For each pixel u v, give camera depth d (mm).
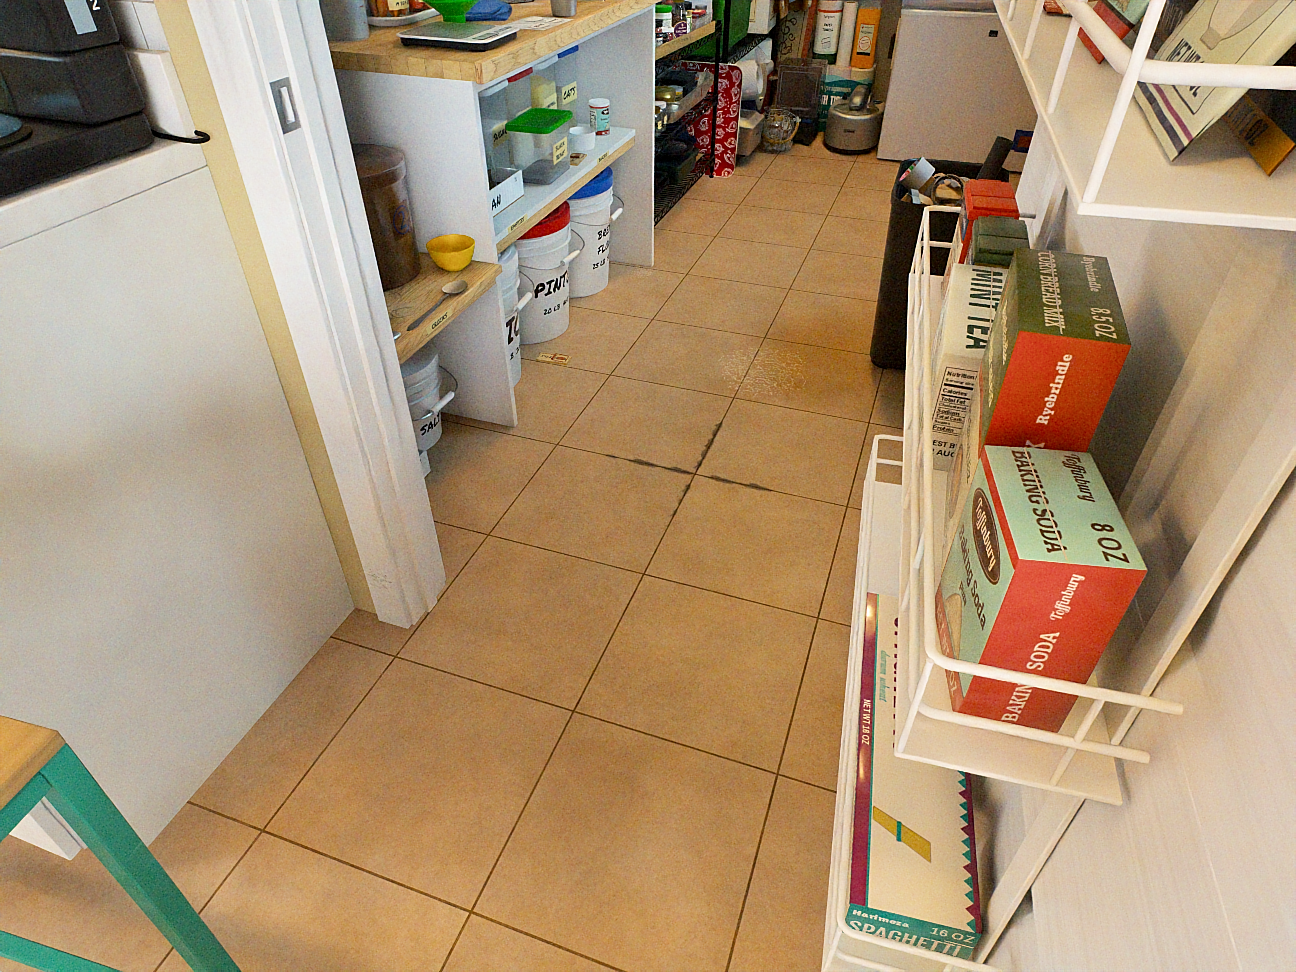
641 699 1494
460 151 1749
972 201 604
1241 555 283
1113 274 474
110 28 965
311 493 1466
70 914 1204
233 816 1320
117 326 1041
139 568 1152
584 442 2126
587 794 1347
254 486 1329
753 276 2920
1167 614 314
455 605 1678
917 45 3603
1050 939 390
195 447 1199
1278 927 239
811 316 2677
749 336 2572
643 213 2875
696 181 3506
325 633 1596
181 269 1112
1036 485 325
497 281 1922
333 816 1319
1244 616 275
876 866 499
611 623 1638
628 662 1561
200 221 1124
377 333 1320
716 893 1221
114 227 1010
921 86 3691
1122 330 332
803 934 1176
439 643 1599
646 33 2520
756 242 3162
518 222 2081
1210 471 315
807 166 3876
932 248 2132
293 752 1411
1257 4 215
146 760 1240
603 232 2701
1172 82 179
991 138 3719
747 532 1850
